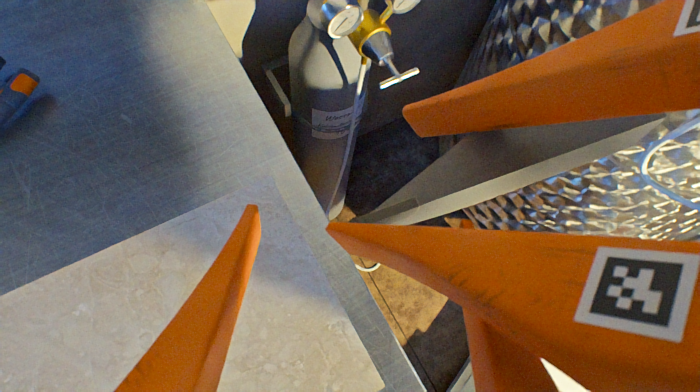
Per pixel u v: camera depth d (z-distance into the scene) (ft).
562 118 0.486
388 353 1.445
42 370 1.323
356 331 1.459
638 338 0.247
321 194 3.899
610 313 0.264
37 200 1.500
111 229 1.492
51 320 1.371
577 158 0.600
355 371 1.409
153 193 1.549
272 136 1.670
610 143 0.591
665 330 0.242
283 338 1.421
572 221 2.893
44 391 1.305
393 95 4.234
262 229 1.535
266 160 1.634
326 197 3.971
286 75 3.032
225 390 1.353
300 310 1.455
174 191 1.559
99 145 1.589
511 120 0.524
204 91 1.706
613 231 2.823
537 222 3.111
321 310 1.462
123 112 1.642
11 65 1.661
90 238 1.475
